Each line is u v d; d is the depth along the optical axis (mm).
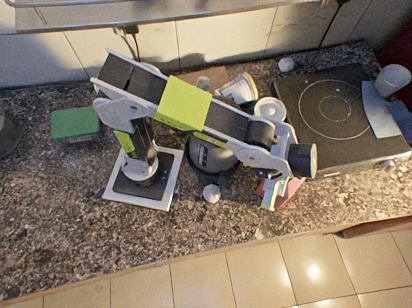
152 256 777
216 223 814
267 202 625
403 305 1537
